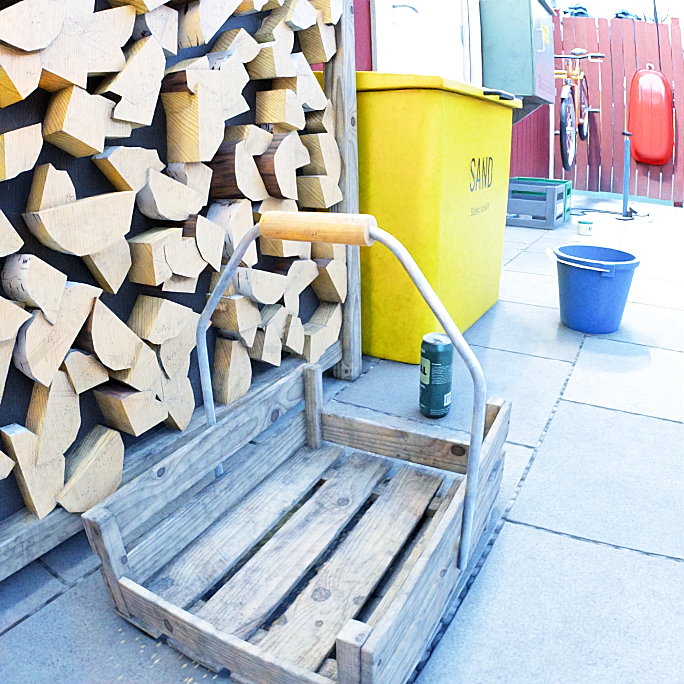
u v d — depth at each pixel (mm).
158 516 723
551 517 689
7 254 487
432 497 716
